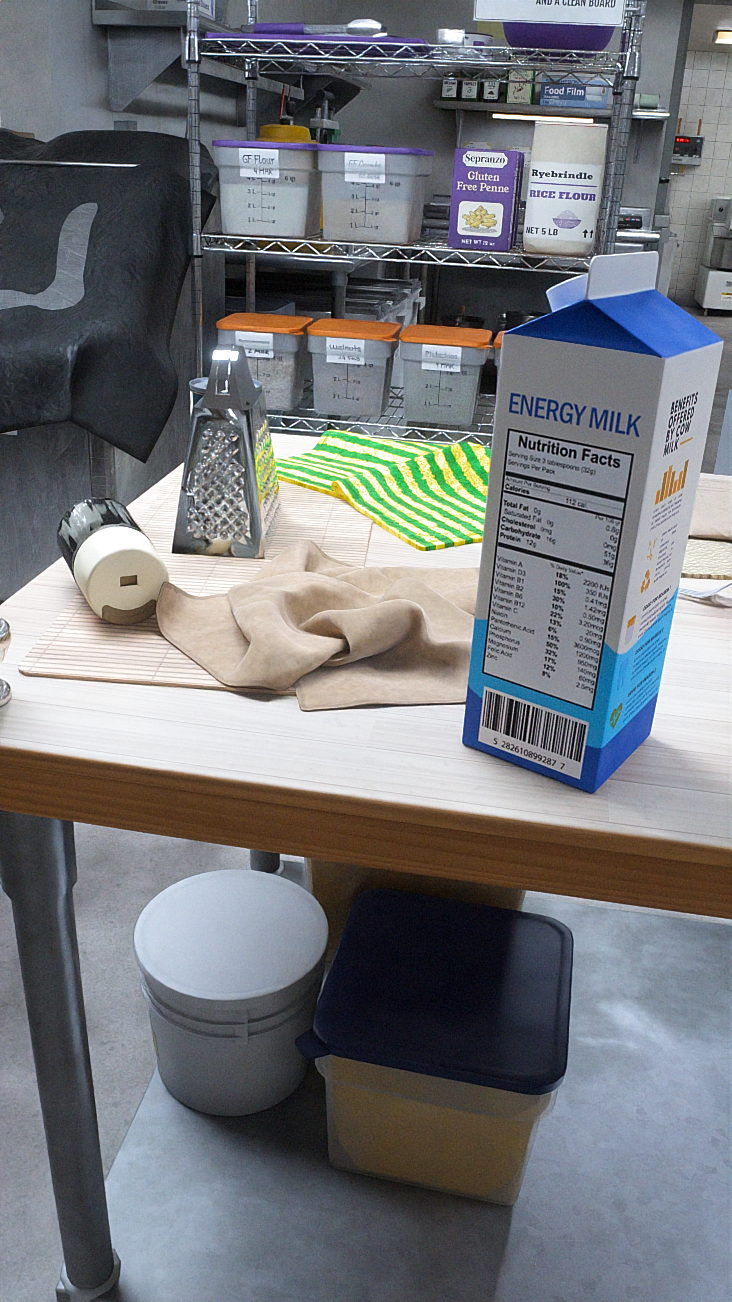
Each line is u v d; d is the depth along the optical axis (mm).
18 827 641
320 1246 909
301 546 793
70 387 1920
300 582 717
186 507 820
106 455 2078
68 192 2168
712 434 5024
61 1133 771
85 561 686
